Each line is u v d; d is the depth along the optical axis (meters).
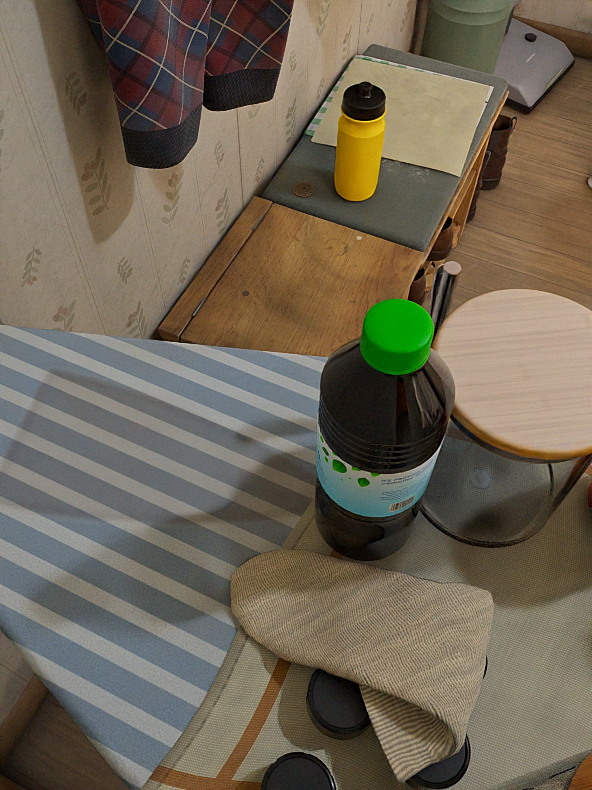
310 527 0.459
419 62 1.452
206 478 0.479
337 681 0.389
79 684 0.406
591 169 1.951
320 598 0.417
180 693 0.404
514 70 2.077
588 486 0.476
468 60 1.769
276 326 1.076
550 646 0.419
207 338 1.063
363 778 0.381
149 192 0.936
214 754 0.386
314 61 1.306
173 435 0.497
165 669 0.411
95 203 0.833
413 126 1.330
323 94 1.415
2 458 0.486
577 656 0.416
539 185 1.914
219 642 0.420
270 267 1.143
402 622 0.384
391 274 1.136
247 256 1.156
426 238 1.180
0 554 0.449
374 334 0.290
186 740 0.390
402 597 0.393
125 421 0.503
